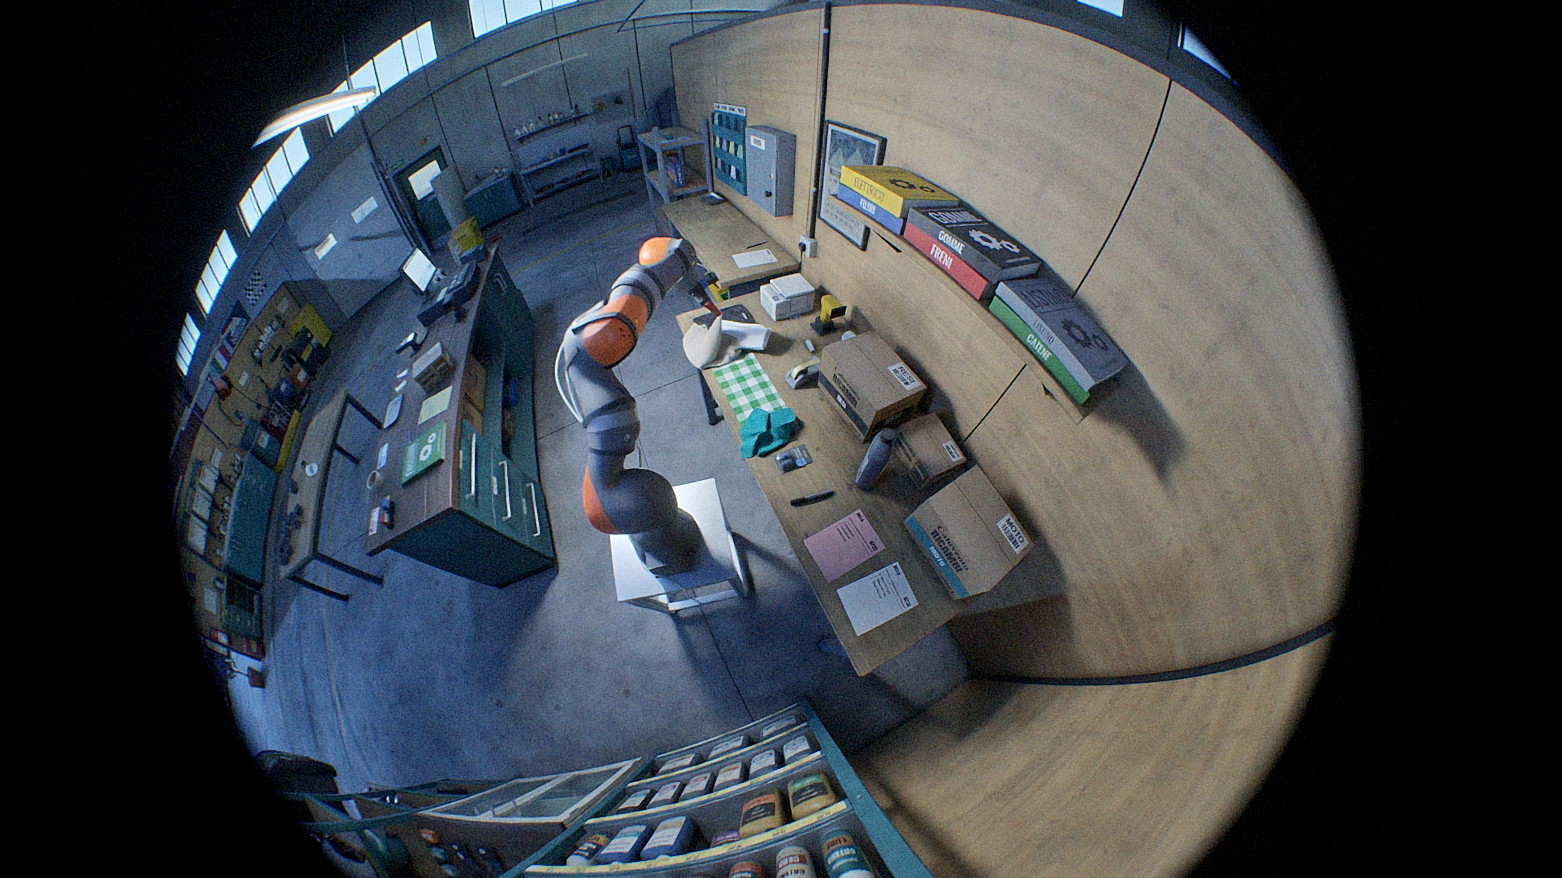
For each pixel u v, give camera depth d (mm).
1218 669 231
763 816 507
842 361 1116
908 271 1033
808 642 1618
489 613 1603
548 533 1757
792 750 877
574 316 2868
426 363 1172
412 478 988
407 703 1174
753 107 1267
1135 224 329
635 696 1459
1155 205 264
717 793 659
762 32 836
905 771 932
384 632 1392
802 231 1507
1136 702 437
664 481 877
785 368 1364
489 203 4199
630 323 724
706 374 1350
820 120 950
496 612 1612
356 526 1769
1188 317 304
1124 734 378
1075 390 482
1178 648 394
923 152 710
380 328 3326
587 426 783
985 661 1351
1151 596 505
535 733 1285
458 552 1200
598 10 2246
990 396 935
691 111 1912
